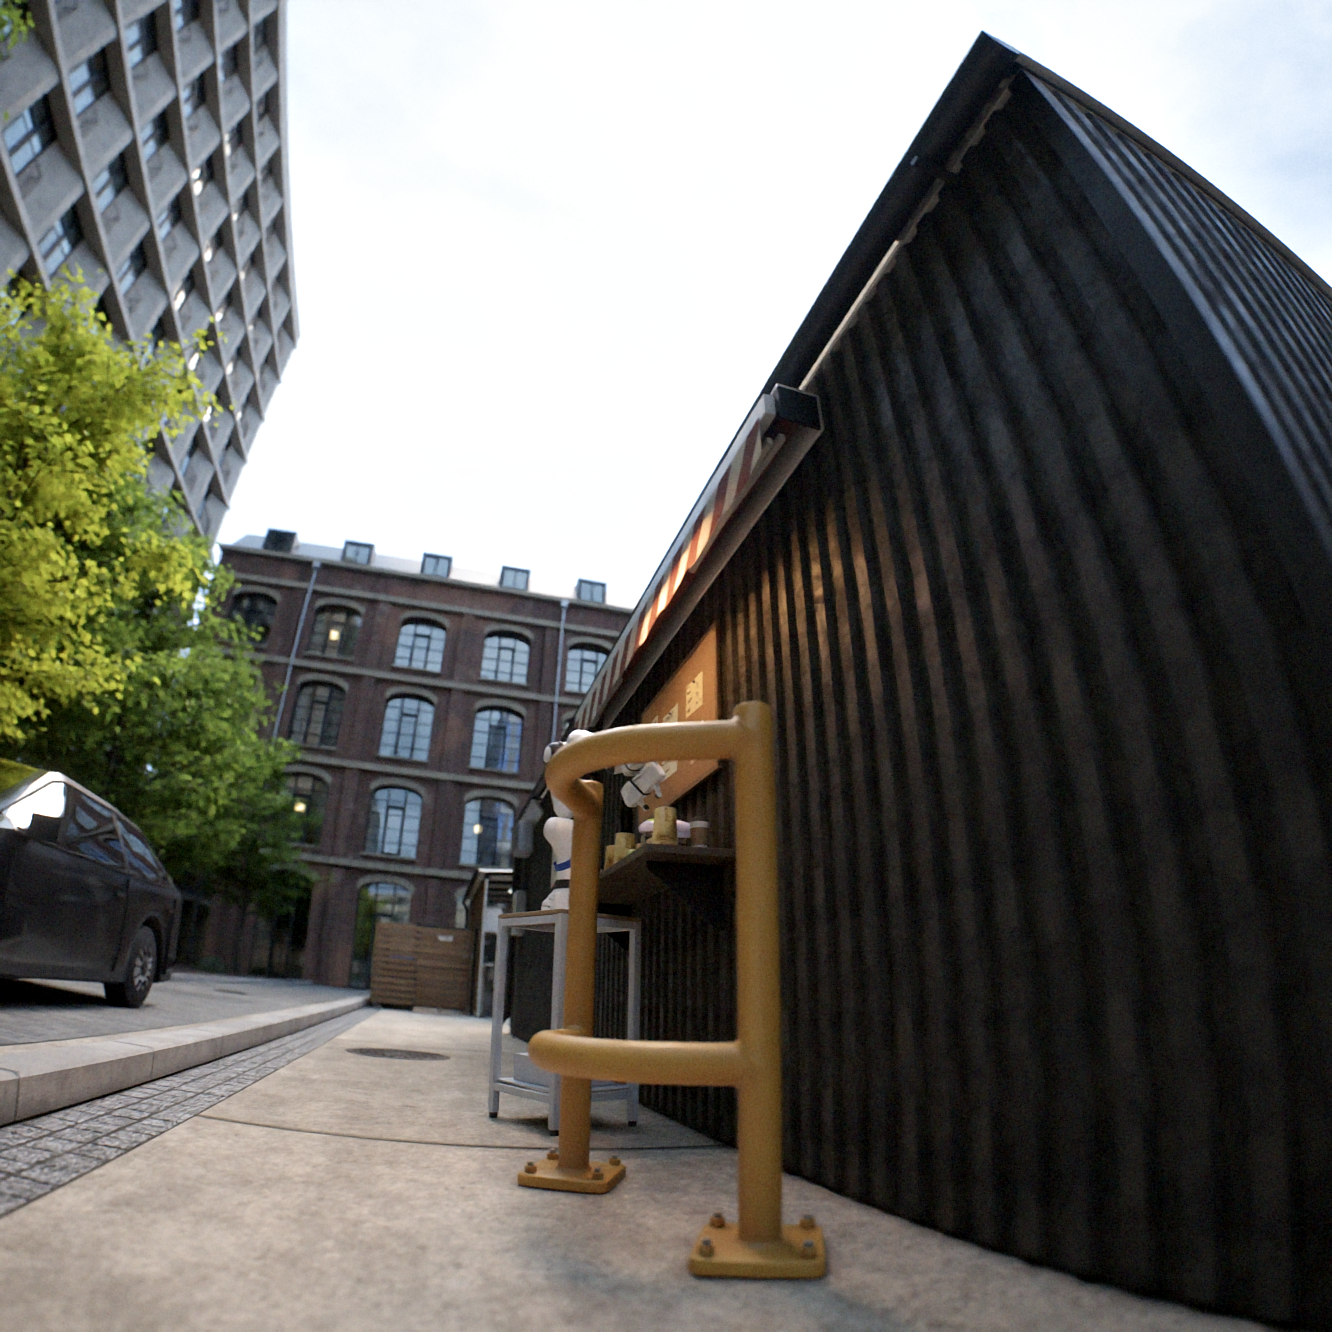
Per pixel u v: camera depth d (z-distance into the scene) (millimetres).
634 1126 2350
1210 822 815
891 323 1801
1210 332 869
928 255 1645
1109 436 1065
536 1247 1099
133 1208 928
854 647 1815
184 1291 691
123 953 4213
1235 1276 604
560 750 1636
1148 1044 842
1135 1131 804
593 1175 1505
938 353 1577
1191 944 809
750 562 2573
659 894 3055
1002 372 1373
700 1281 965
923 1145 1227
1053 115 1195
